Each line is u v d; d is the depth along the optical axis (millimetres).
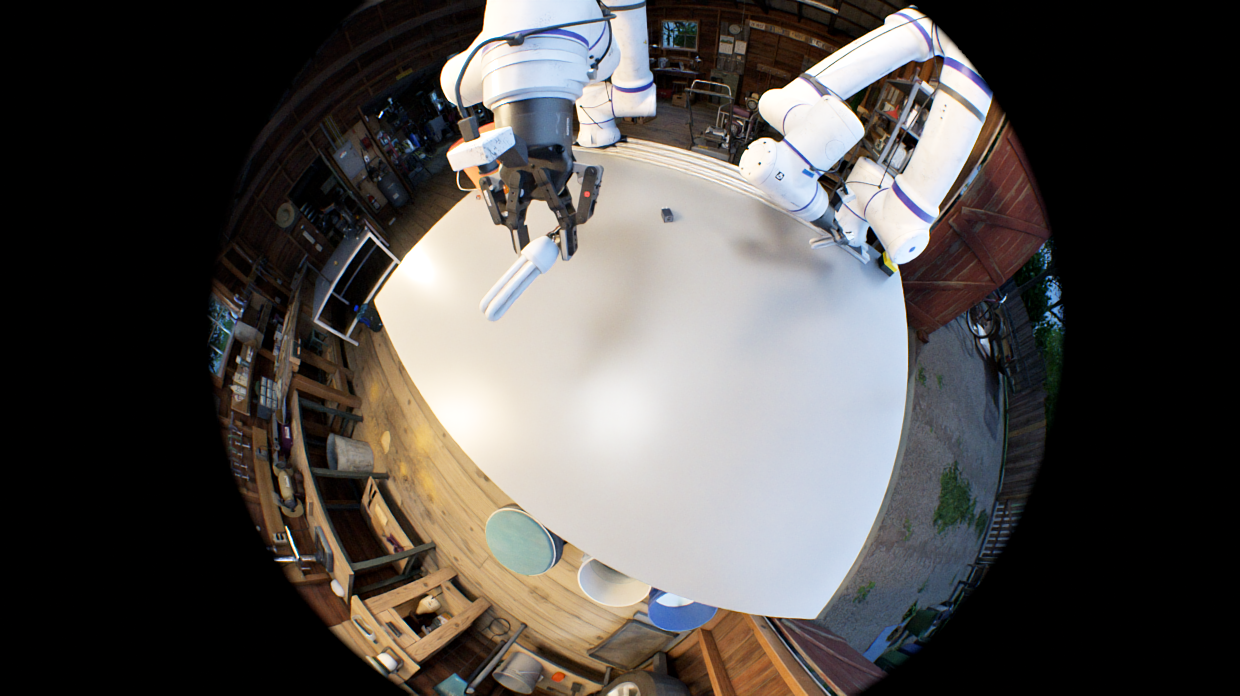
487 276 610
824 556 270
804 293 549
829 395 436
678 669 374
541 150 167
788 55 1802
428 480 1030
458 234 712
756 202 707
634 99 636
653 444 425
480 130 626
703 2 1354
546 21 64
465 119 88
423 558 737
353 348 1470
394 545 577
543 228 675
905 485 801
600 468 408
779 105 277
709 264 591
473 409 456
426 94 3250
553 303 559
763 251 609
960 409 880
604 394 468
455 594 557
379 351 1441
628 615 710
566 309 551
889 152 736
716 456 408
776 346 493
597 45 134
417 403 1256
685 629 457
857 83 152
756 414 436
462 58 115
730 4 1260
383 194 2001
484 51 74
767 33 1574
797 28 1138
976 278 493
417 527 853
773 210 691
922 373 1152
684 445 421
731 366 481
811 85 214
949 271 693
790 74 2123
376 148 1502
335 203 807
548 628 623
